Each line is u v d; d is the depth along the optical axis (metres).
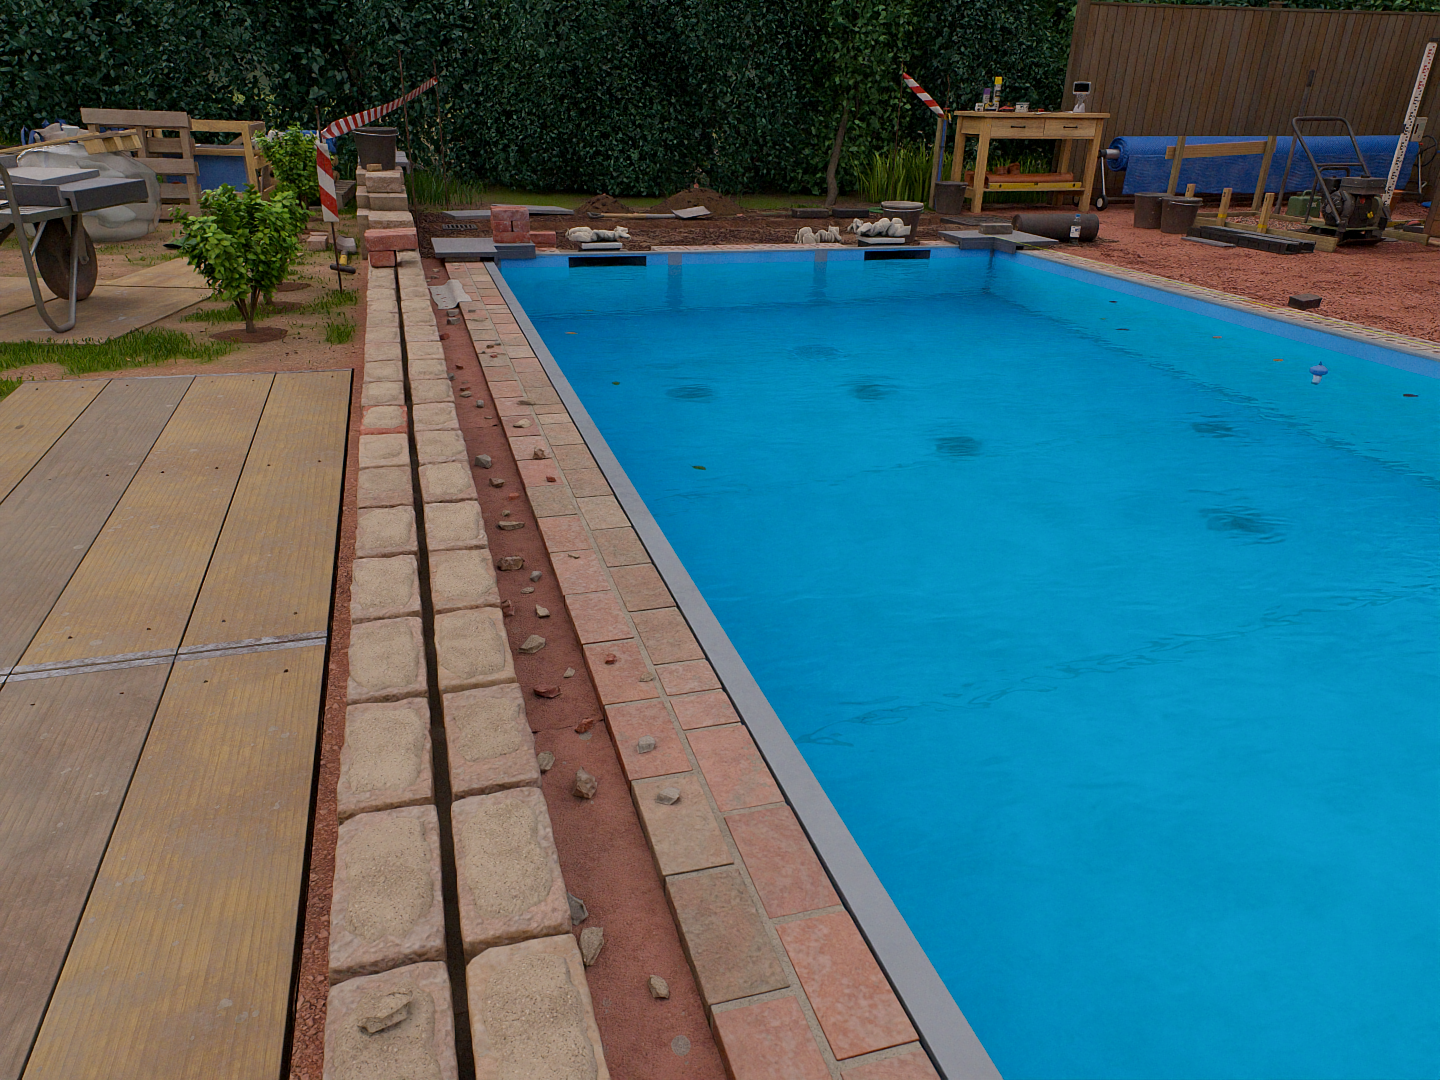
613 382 3.944
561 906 1.027
